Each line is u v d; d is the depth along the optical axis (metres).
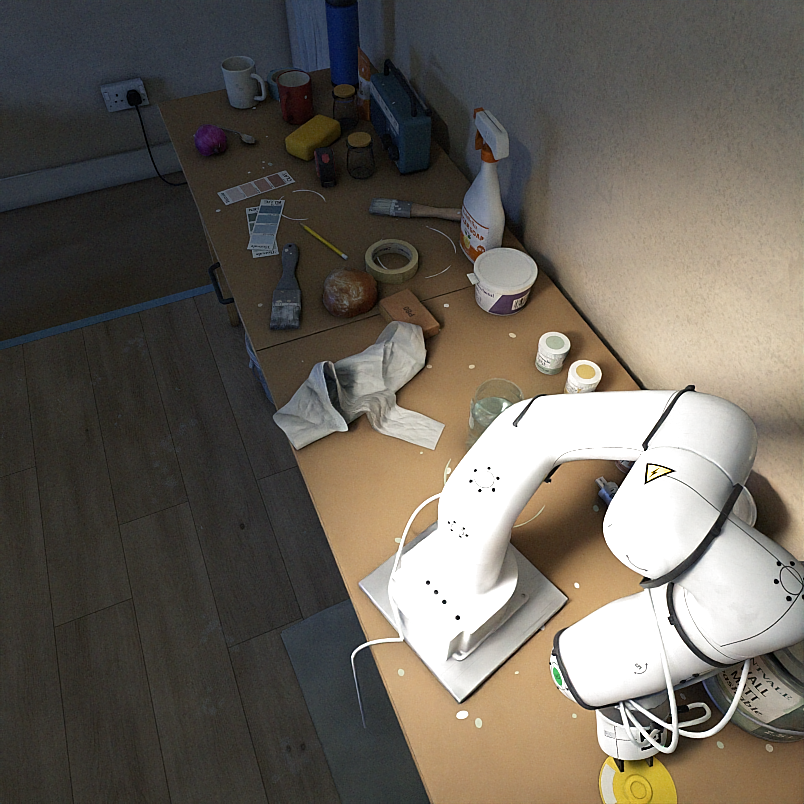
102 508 1.815
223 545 1.748
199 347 2.172
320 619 1.620
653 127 0.917
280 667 1.561
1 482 1.864
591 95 1.017
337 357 1.137
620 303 1.116
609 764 0.760
